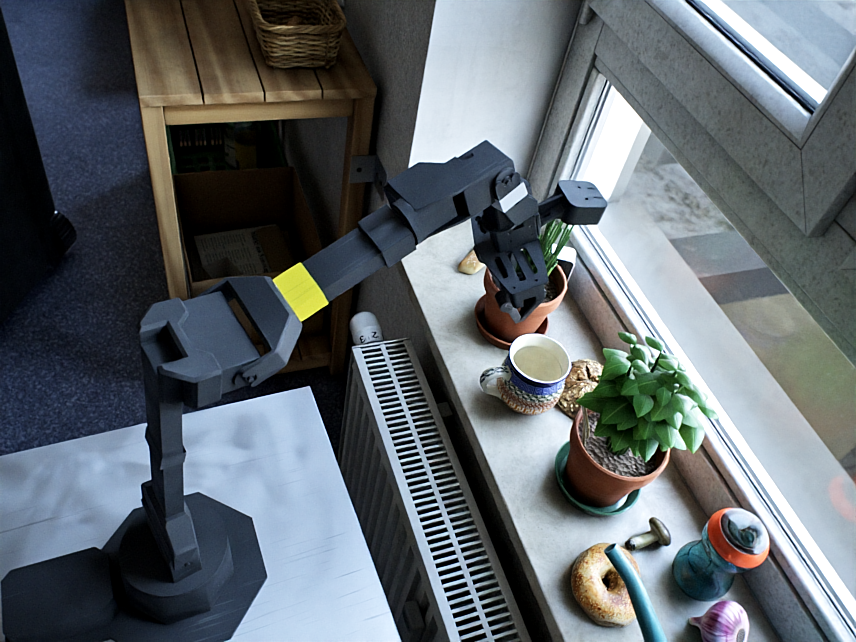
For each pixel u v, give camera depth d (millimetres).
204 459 1030
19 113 1556
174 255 1337
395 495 1031
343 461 1362
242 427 1075
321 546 973
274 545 963
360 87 1198
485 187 682
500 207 704
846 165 659
